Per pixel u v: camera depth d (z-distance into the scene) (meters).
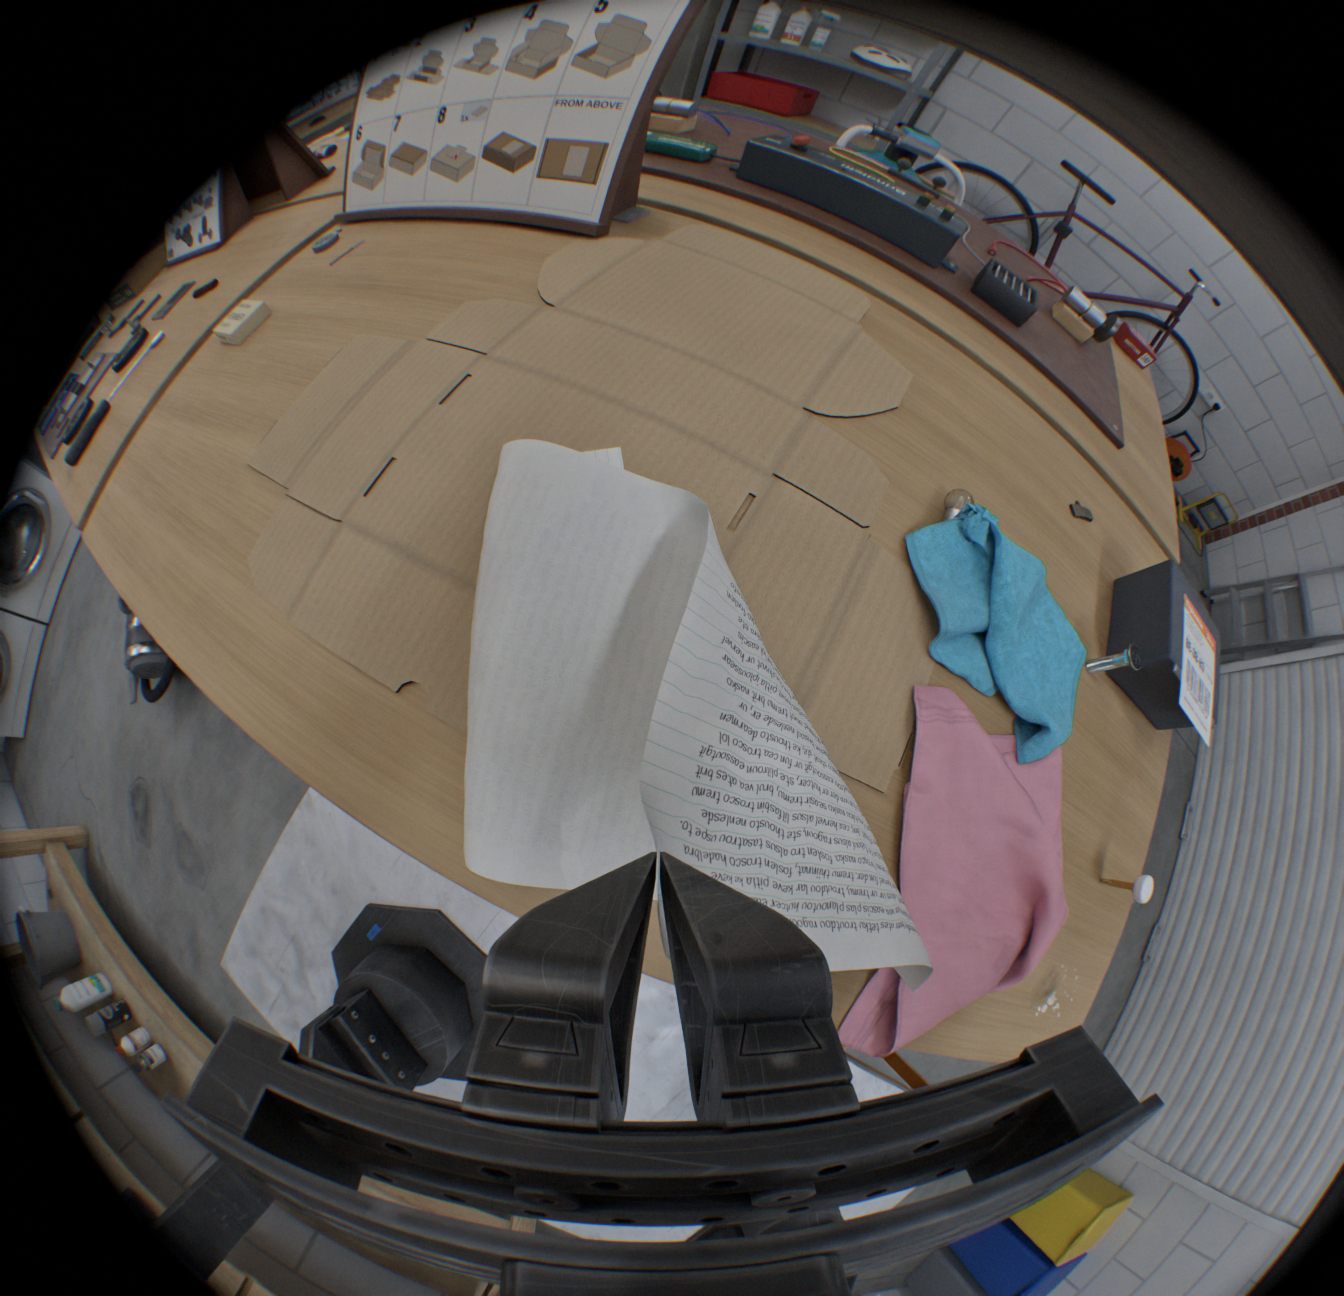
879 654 0.275
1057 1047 0.057
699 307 0.265
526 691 0.195
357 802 0.203
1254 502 1.422
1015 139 0.545
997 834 0.278
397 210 0.183
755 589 0.259
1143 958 1.416
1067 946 0.310
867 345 0.298
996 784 0.276
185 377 0.137
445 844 0.215
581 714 0.211
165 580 0.158
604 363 0.246
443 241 0.217
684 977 0.102
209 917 0.688
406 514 0.214
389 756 0.210
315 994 0.330
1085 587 0.337
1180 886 1.453
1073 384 0.364
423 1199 0.611
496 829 0.190
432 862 0.213
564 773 0.206
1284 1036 0.633
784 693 0.208
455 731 0.220
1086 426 0.375
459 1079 0.357
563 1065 0.052
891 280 0.323
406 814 0.211
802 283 0.291
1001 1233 0.974
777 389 0.274
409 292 0.212
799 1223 0.357
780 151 0.231
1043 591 0.305
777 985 0.065
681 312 0.262
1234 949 1.050
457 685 0.219
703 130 0.287
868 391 0.292
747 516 0.262
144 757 0.636
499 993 0.058
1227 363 0.906
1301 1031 0.569
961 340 0.334
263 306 0.151
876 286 0.316
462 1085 0.365
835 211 0.299
